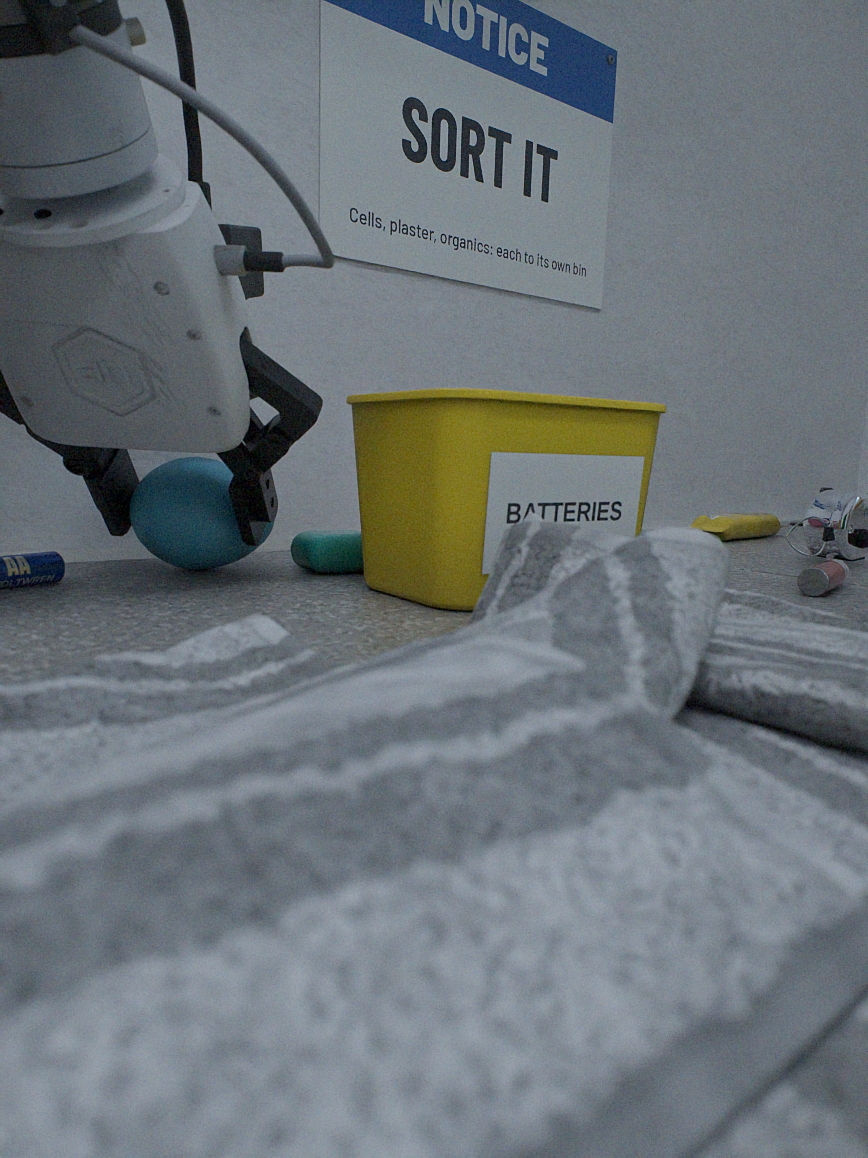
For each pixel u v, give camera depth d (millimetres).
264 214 512
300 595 375
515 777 106
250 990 68
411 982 75
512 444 335
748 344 865
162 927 69
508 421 332
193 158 382
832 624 268
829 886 108
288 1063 65
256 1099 62
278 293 525
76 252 301
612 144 696
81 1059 59
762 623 268
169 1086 60
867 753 178
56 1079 57
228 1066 63
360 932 76
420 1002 73
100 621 308
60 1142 55
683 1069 77
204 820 83
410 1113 65
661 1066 76
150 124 300
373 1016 70
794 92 852
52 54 253
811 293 929
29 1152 53
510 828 97
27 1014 60
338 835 86
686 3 729
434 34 568
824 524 526
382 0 540
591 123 674
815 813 146
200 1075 61
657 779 117
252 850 80
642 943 89
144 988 65
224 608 340
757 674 189
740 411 873
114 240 297
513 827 97
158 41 460
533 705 124
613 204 707
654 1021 81
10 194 285
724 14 764
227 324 332
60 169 278
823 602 397
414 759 103
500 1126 67
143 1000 64
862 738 171
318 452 559
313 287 539
